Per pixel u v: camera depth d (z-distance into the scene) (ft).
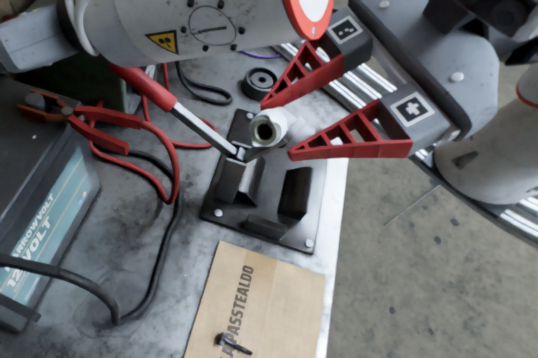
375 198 5.468
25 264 0.919
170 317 1.535
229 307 1.571
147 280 1.604
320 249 1.780
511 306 4.829
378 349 4.327
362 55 0.824
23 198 1.113
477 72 0.674
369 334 4.408
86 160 1.519
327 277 1.709
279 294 1.626
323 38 0.865
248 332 1.527
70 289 1.547
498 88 7.091
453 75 0.681
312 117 2.237
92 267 1.606
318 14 0.595
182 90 2.228
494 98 0.660
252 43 0.614
